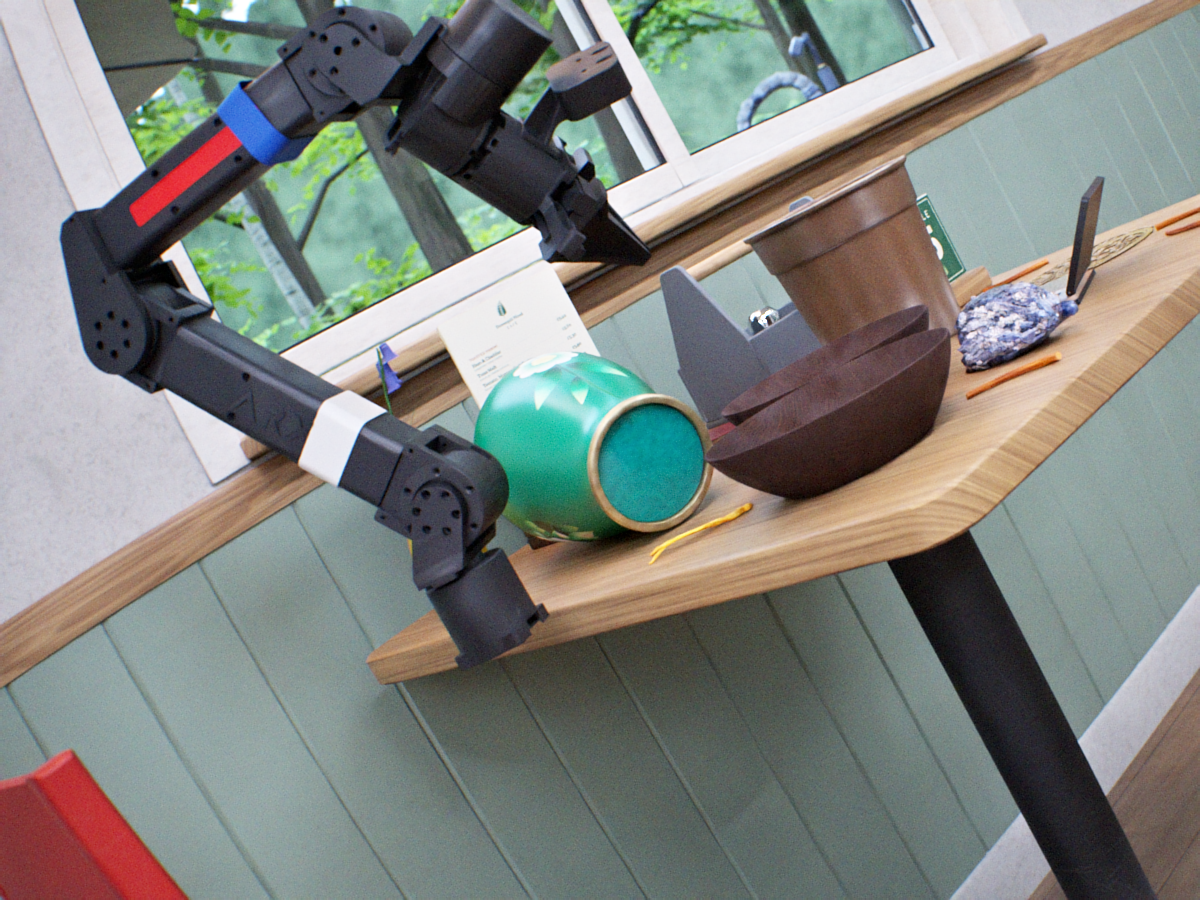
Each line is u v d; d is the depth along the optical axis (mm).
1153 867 1788
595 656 1510
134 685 1163
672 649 1580
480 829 1369
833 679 1731
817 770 1681
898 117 2167
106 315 927
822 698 1715
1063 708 2013
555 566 1211
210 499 1254
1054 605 2053
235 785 1207
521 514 1160
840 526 840
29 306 1165
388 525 962
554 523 1143
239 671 1237
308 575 1308
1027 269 1441
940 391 940
